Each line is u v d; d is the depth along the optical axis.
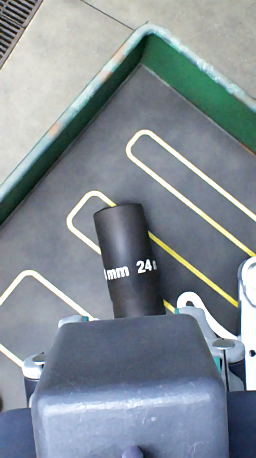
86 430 0.077
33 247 0.346
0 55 1.225
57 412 0.077
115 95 0.365
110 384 0.079
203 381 0.078
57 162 0.355
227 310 0.356
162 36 0.319
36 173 0.332
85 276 0.348
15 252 0.345
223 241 0.361
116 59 0.312
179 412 0.077
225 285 0.358
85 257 0.349
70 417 0.077
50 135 0.302
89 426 0.077
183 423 0.077
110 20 1.260
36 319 0.341
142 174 0.360
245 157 0.370
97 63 1.244
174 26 1.277
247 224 0.365
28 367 0.168
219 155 0.368
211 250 0.360
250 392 0.114
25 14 1.239
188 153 0.366
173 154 0.364
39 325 0.341
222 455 0.078
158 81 0.370
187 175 0.364
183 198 0.361
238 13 1.300
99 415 0.077
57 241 0.349
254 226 0.365
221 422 0.077
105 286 0.349
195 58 0.318
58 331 0.106
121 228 0.318
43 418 0.077
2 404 0.333
